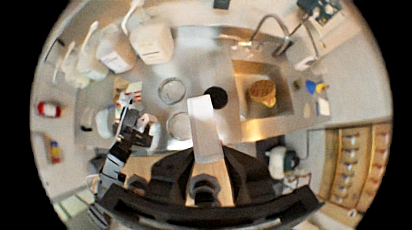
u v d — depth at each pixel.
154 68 0.475
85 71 0.282
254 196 0.050
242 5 0.319
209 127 0.122
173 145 0.440
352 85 0.310
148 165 0.533
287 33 0.227
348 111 0.390
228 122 0.476
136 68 0.465
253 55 0.544
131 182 0.492
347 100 0.391
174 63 0.488
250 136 0.478
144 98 0.451
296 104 0.535
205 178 0.551
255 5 0.307
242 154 0.095
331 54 0.447
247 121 0.486
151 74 0.469
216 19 0.417
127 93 0.440
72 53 0.199
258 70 0.642
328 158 0.581
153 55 0.403
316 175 0.699
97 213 0.101
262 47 0.512
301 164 0.973
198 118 0.127
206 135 0.118
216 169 0.572
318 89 0.569
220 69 0.507
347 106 0.398
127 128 0.231
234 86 0.502
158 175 0.061
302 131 1.006
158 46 0.355
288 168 0.939
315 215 0.471
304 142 0.965
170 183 0.060
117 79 0.419
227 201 0.549
